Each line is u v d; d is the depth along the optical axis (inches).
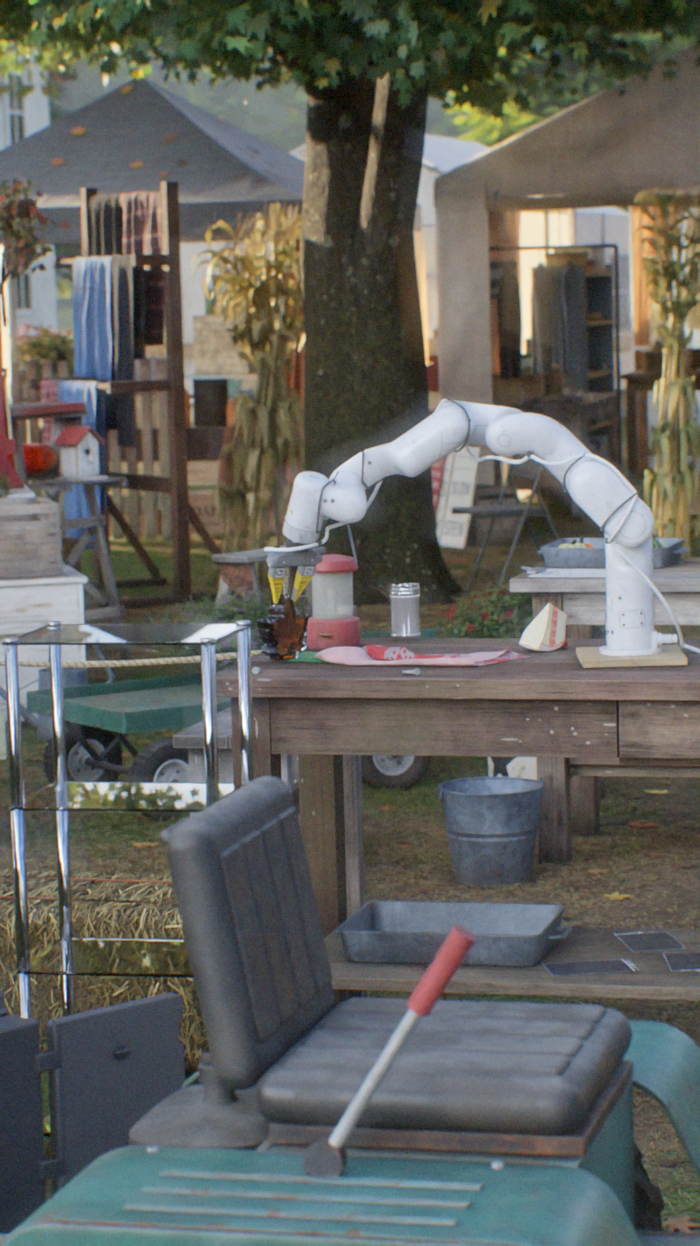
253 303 656.22
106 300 627.95
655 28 588.43
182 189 771.70
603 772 346.03
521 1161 152.89
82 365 639.29
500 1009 165.85
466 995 284.72
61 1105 207.70
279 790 168.26
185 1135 160.37
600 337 900.23
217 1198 148.11
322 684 246.22
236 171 775.31
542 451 248.41
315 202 615.49
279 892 163.70
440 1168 152.02
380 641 268.97
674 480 654.22
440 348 764.72
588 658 248.37
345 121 612.29
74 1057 208.49
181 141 793.96
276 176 786.26
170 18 506.32
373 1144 155.37
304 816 270.06
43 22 532.28
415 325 617.98
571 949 258.79
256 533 663.96
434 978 148.52
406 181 602.64
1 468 506.31
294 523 252.55
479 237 759.56
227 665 391.38
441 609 600.95
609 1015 165.65
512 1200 146.53
